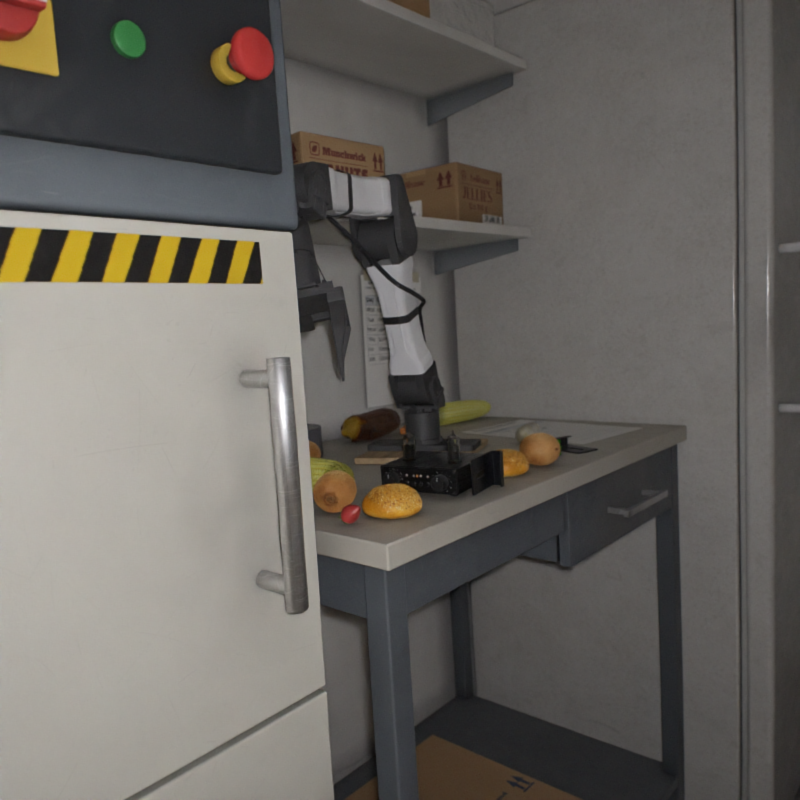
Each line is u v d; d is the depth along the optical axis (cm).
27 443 55.1
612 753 161.1
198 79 63.8
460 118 174.3
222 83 65.6
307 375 149.5
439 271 178.5
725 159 137.5
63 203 56.9
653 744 162.6
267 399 71.9
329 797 80.3
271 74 69.7
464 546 92.9
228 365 68.3
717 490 146.2
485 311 176.4
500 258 171.8
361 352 161.4
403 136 170.0
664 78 142.8
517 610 181.8
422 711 182.0
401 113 169.2
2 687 54.3
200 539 66.7
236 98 66.8
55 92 54.6
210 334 66.7
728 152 137.0
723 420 143.7
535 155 162.7
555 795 143.4
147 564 62.8
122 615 61.3
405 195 113.8
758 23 130.9
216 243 66.9
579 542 115.6
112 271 59.5
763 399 138.5
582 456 120.2
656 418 152.3
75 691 58.5
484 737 169.9
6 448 54.0
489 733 171.4
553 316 164.6
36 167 55.2
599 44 150.3
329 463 101.6
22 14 50.8
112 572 60.5
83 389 58.1
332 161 120.7
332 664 157.8
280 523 67.6
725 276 140.1
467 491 100.5
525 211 166.0
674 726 150.8
